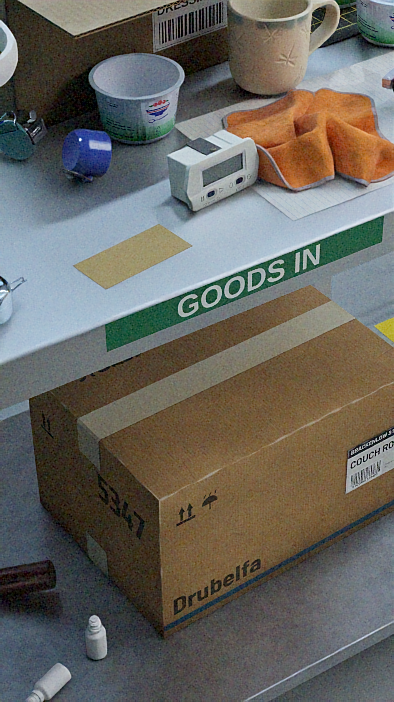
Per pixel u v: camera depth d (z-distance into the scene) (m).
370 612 1.891
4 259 1.361
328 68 1.632
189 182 1.393
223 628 1.874
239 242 1.377
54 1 1.410
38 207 1.427
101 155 1.435
